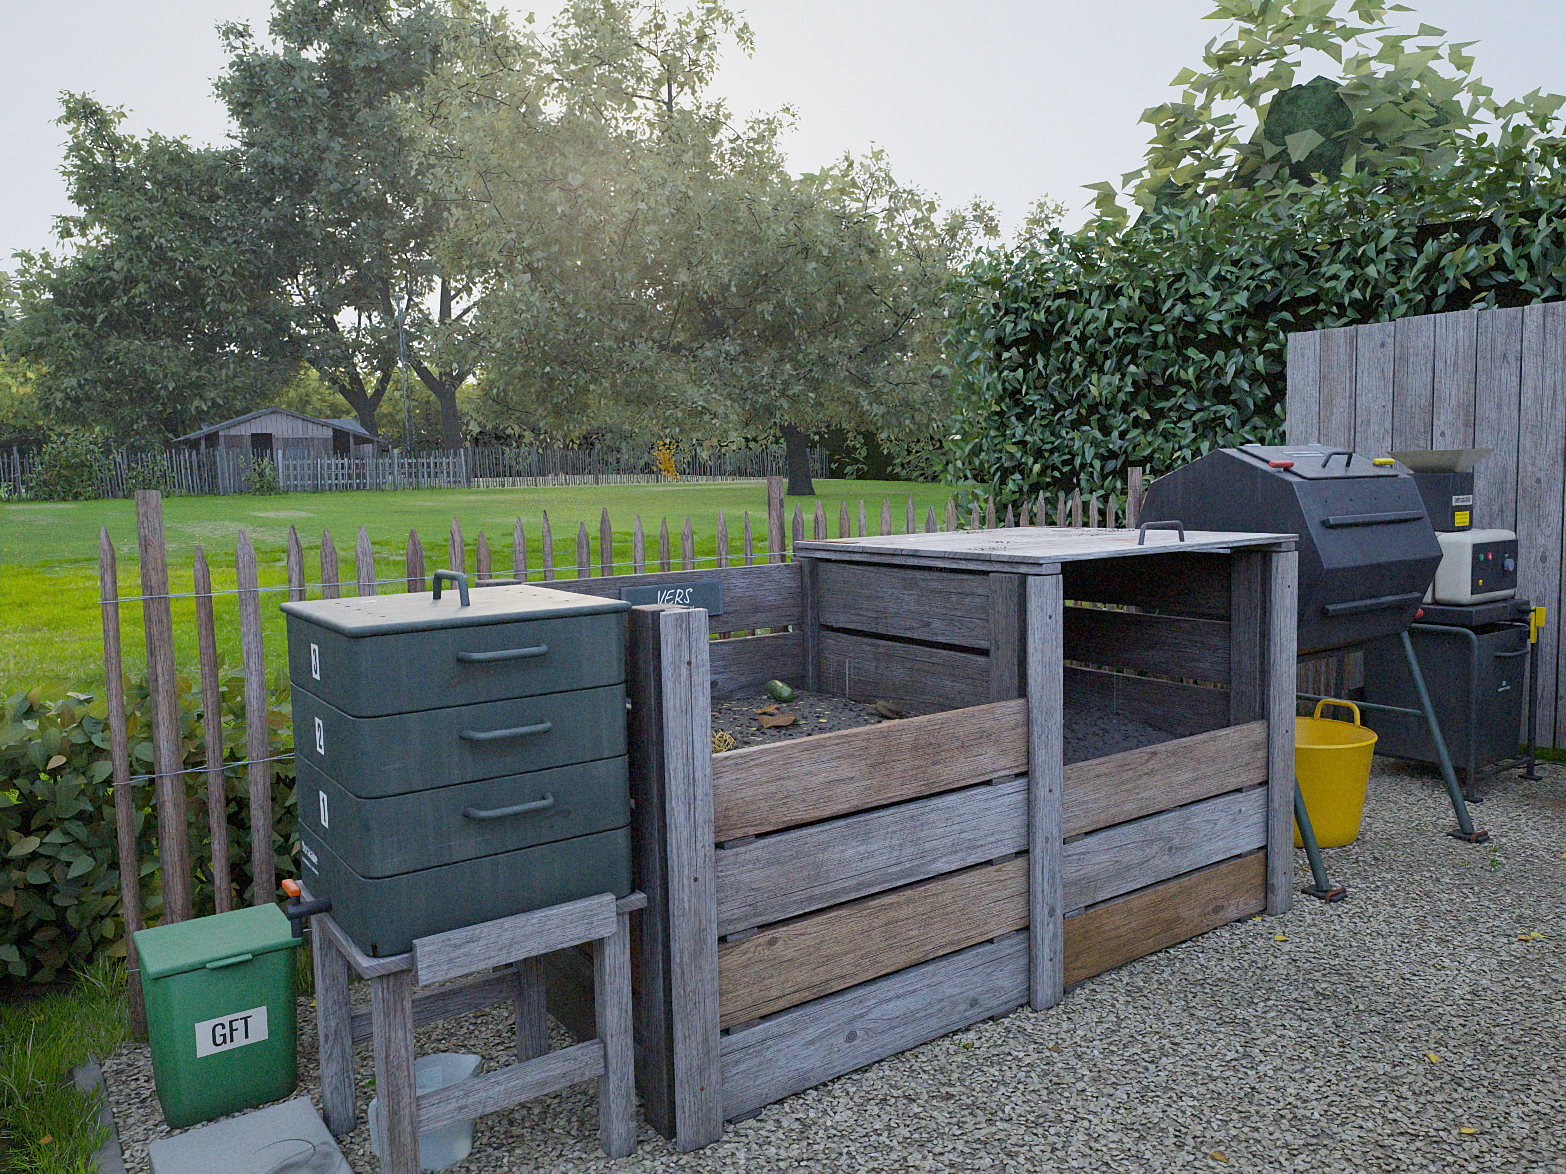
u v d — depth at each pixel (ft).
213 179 129.157
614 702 5.826
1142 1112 6.398
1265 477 9.906
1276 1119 6.282
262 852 7.689
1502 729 12.407
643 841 6.173
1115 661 10.253
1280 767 8.981
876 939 6.838
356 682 5.138
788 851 6.432
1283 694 8.945
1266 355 22.442
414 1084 5.399
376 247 127.205
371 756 5.165
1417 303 19.614
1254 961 8.304
